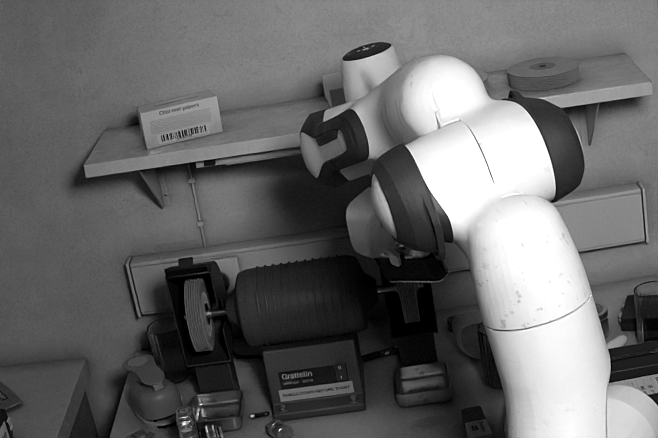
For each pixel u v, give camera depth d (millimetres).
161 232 2140
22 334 2150
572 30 2156
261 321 1881
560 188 1255
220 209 2146
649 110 2218
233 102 2097
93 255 2131
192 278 1985
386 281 2044
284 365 1915
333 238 2151
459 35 2127
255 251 2133
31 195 2082
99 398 2209
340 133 1455
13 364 2163
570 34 2157
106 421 2224
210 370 1959
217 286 1930
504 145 1228
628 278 2302
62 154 2072
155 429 1908
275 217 2165
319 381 1927
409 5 2100
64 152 2072
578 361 1180
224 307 1966
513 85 2033
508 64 2155
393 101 1317
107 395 2209
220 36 2063
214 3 2046
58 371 2126
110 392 2209
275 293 1889
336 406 1919
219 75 2081
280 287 1891
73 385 2070
